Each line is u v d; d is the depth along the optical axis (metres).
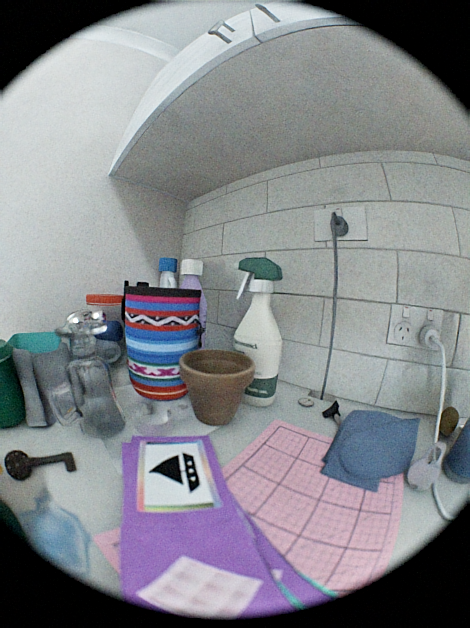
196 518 0.090
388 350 0.261
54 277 0.371
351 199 0.296
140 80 0.342
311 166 0.344
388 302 0.264
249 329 0.317
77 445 0.144
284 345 0.415
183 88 0.167
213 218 0.569
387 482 0.093
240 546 0.060
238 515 0.095
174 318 0.276
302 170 0.361
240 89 0.172
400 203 0.224
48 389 0.201
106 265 0.488
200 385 0.217
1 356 0.112
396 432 0.140
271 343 0.297
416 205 0.200
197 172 0.460
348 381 0.312
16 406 0.120
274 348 0.297
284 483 0.139
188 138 0.312
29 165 0.218
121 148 0.348
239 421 0.264
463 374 0.133
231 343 0.524
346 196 0.302
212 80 0.152
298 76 0.122
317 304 0.363
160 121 0.247
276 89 0.162
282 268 0.417
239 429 0.244
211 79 0.150
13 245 0.256
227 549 0.057
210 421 0.240
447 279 0.173
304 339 0.383
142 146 0.321
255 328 0.312
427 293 0.207
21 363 0.164
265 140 0.308
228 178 0.489
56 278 0.376
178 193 0.591
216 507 0.106
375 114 0.136
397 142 0.171
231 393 0.229
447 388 0.157
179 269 0.694
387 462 0.111
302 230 0.379
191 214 0.648
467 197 0.096
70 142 0.291
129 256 0.541
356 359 0.305
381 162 0.231
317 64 0.084
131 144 0.306
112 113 0.346
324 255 0.349
